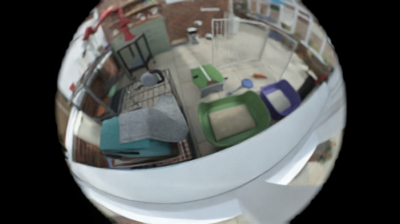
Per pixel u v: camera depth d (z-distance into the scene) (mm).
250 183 201
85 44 311
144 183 225
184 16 1556
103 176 203
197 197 205
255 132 862
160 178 240
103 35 964
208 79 1054
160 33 1442
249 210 80
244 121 889
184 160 779
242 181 220
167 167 262
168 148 328
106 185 180
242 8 2913
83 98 636
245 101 1050
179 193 213
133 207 125
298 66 1516
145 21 1093
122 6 639
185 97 1156
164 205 178
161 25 1306
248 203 103
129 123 227
